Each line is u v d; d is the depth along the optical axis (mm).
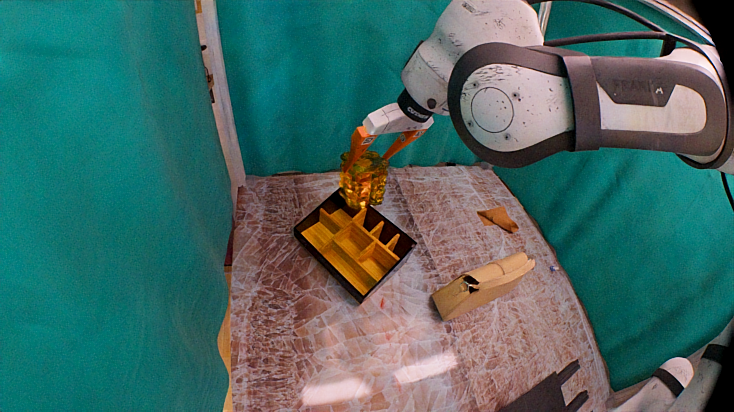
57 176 129
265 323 530
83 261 148
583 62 65
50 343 94
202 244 440
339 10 491
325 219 678
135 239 249
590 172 435
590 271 446
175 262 340
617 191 334
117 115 196
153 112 288
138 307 219
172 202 326
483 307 526
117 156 208
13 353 60
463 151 892
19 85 74
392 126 322
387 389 422
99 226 185
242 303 562
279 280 605
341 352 484
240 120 713
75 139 149
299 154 834
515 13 121
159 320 259
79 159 157
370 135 338
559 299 498
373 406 400
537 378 365
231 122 657
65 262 125
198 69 465
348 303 562
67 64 117
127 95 205
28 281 87
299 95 671
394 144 433
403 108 302
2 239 69
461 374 422
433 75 226
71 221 142
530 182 720
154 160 276
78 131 151
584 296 461
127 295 205
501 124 128
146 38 245
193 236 397
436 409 378
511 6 118
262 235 700
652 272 198
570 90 80
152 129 272
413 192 818
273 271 623
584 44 307
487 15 139
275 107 700
